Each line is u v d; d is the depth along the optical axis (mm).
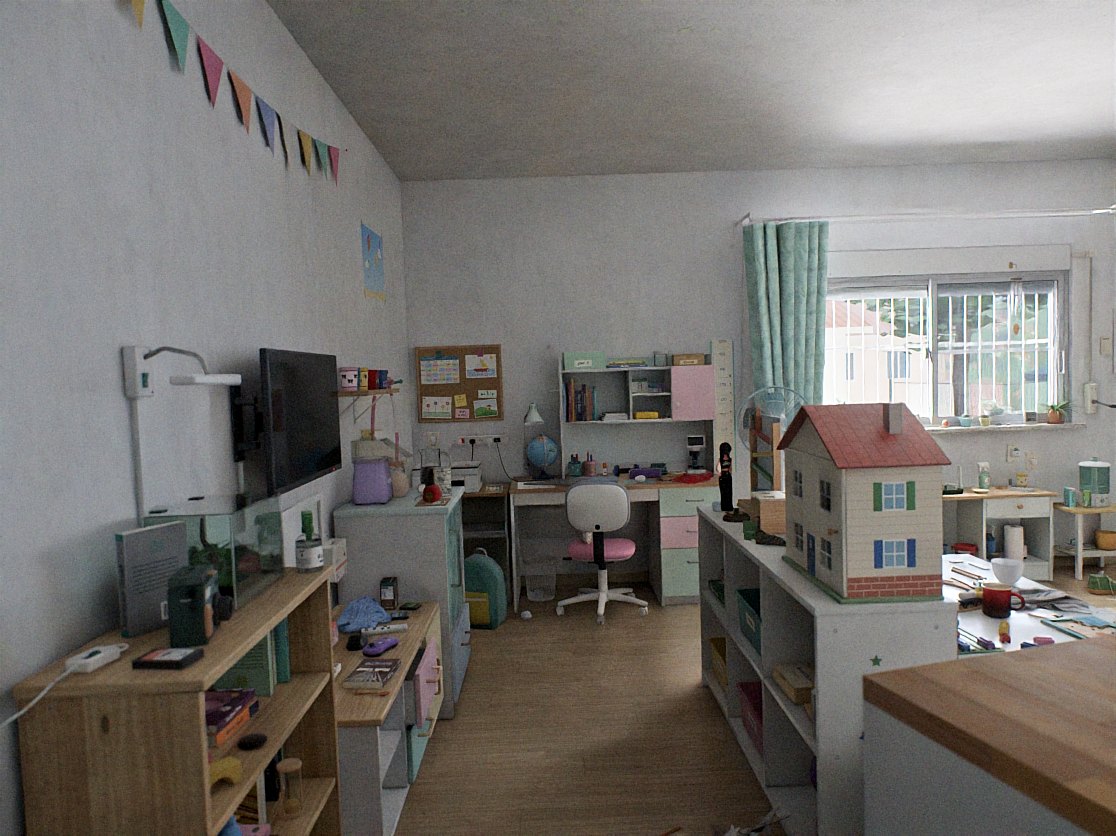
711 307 5093
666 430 5108
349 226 3647
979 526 4885
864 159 4887
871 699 1137
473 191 5031
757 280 4684
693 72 3371
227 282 2214
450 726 3112
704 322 5098
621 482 4660
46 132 1422
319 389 2655
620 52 3135
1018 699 1050
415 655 2740
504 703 3314
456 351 5073
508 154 4506
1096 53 3317
